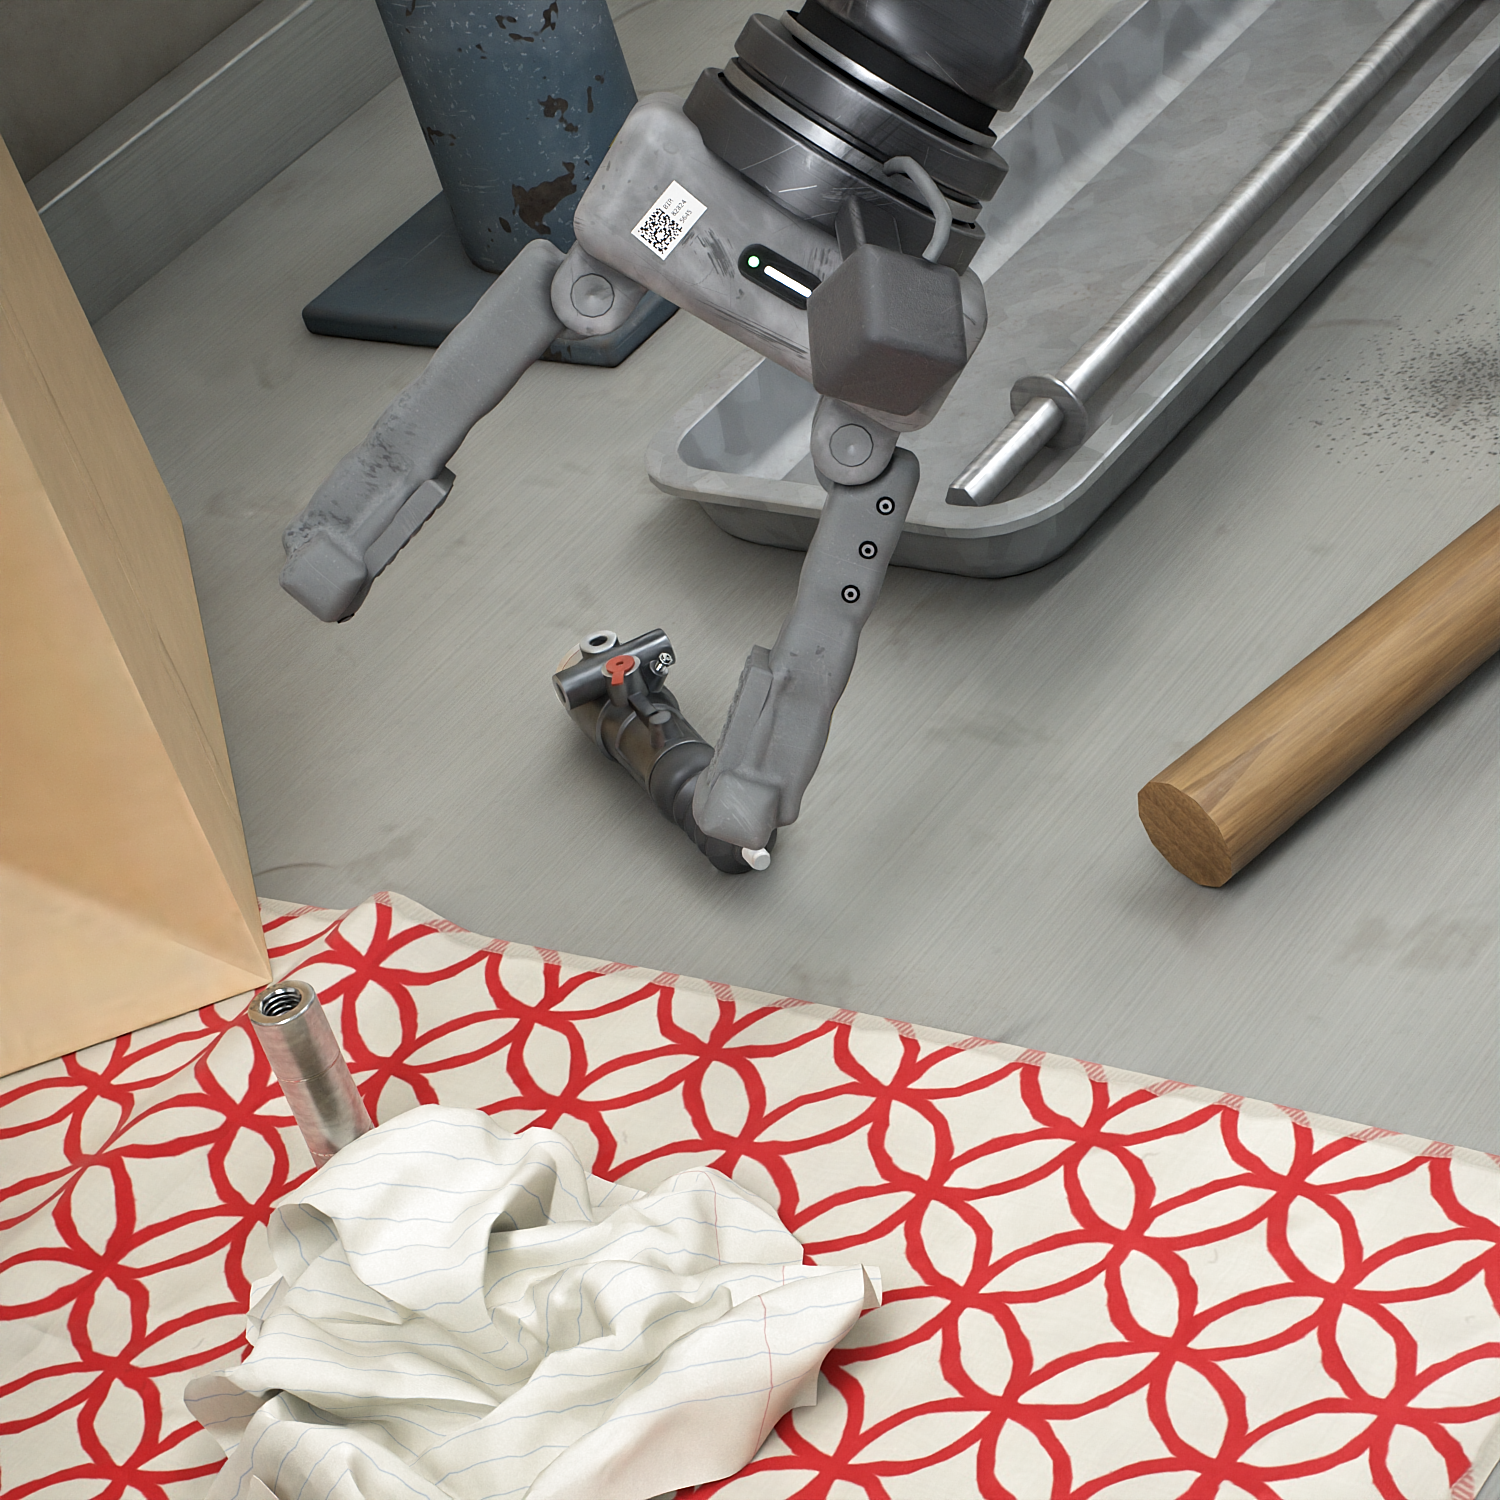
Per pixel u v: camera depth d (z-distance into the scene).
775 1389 0.860
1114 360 1.170
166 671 1.078
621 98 1.302
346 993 1.038
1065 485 1.097
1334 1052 0.935
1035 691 1.079
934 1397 0.876
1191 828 0.982
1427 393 1.147
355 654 1.178
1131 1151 0.923
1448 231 1.216
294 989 0.945
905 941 1.007
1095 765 1.046
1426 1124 0.908
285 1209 0.901
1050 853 1.021
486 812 1.097
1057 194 1.284
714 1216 0.911
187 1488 0.912
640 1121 0.975
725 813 0.917
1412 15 1.283
